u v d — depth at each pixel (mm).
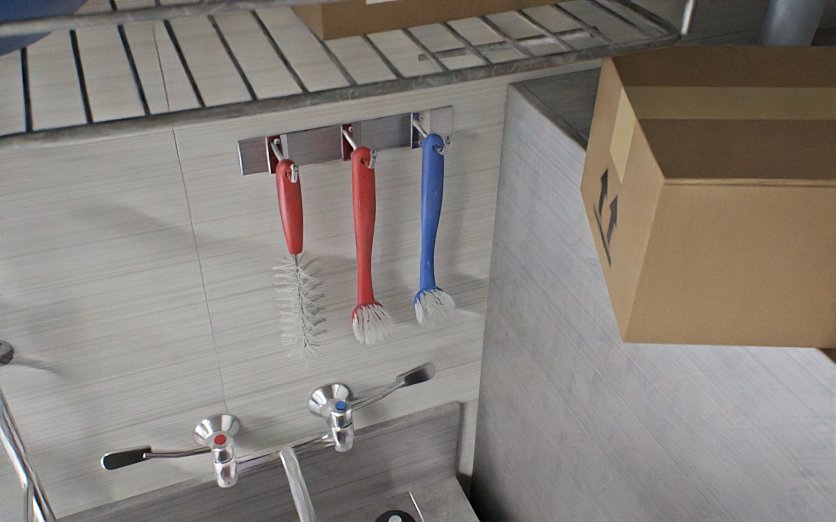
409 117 865
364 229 874
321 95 438
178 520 1088
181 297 896
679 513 750
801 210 481
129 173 789
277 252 909
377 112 853
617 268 566
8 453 833
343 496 1195
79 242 812
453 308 1071
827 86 568
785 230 490
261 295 936
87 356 896
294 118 820
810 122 525
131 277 858
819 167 480
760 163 483
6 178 748
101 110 744
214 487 1077
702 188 472
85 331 876
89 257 826
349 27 495
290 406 1062
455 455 1243
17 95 710
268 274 922
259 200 861
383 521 1199
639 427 780
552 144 816
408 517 1206
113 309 873
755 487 640
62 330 864
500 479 1174
